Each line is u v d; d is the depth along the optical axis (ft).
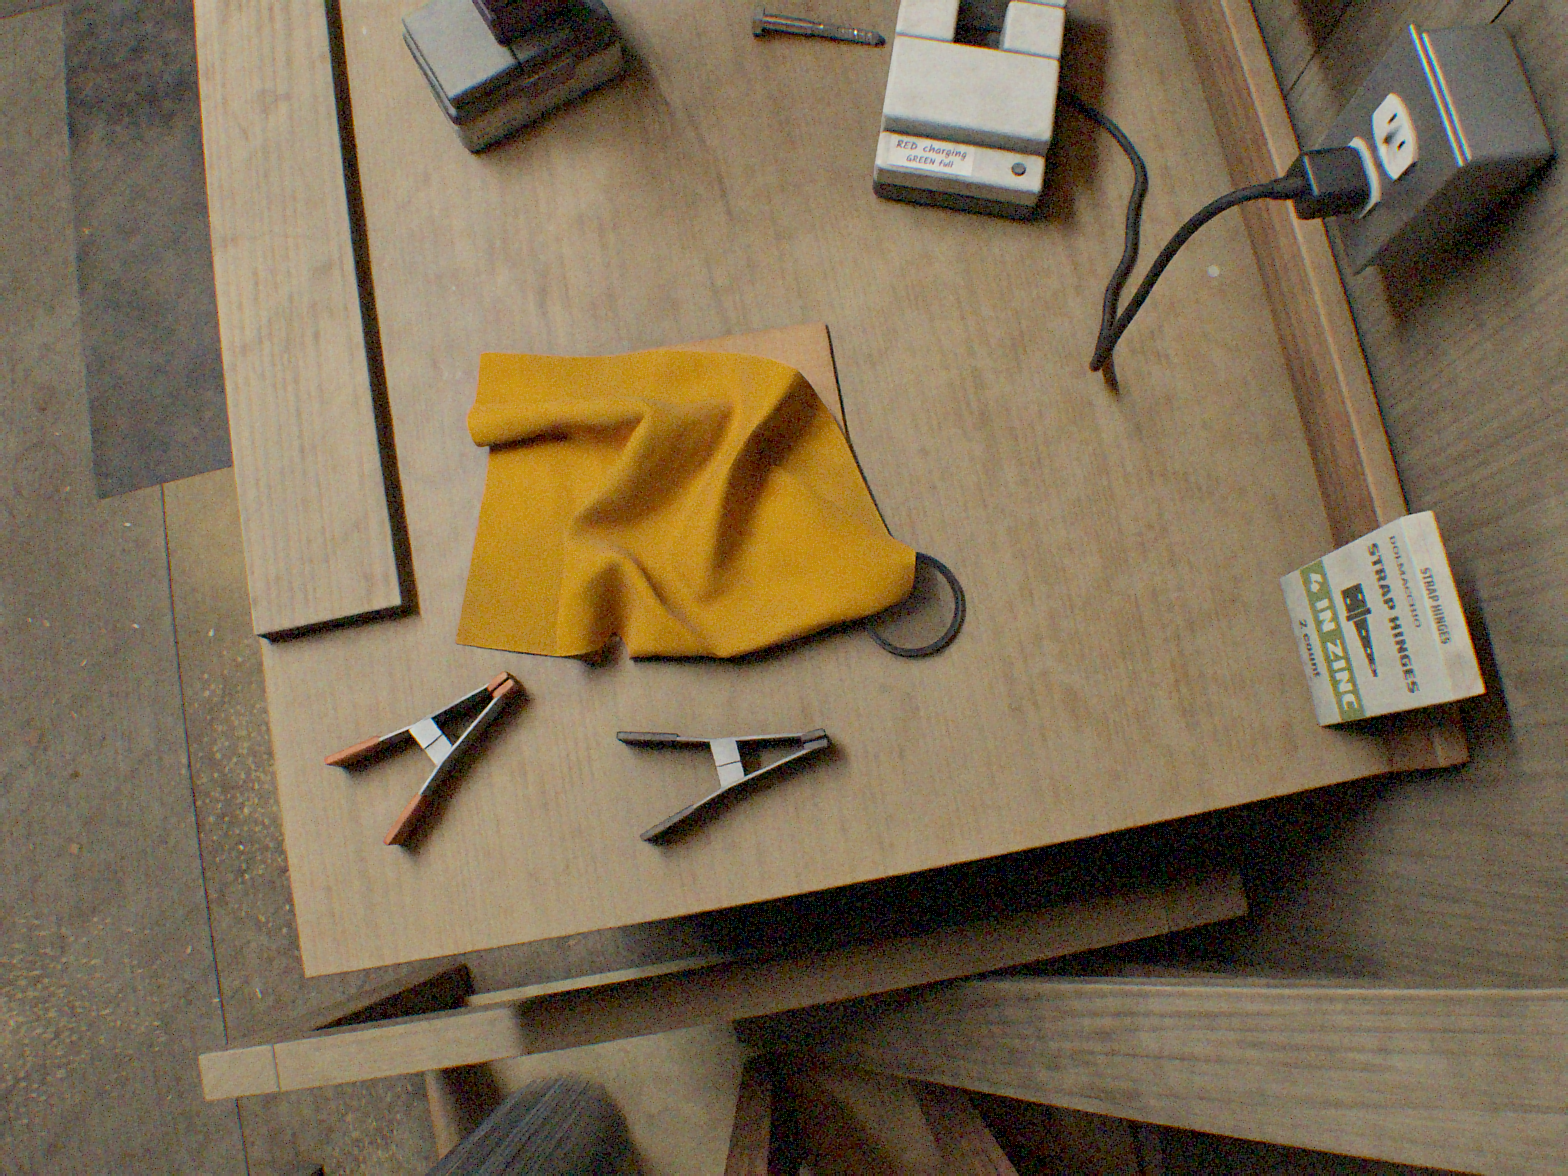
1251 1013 2.203
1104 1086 2.661
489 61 2.425
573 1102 4.584
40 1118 5.039
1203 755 2.391
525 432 2.443
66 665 5.375
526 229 2.593
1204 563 2.454
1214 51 2.522
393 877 2.373
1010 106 2.408
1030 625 2.438
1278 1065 2.152
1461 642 1.895
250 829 5.244
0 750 5.314
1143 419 2.505
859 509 2.459
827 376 2.511
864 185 2.599
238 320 2.504
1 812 5.267
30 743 5.312
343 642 2.451
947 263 2.567
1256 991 2.184
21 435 5.562
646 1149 4.887
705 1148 4.885
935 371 2.528
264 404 2.472
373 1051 3.134
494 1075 4.943
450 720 2.422
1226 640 2.428
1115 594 2.446
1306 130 2.358
